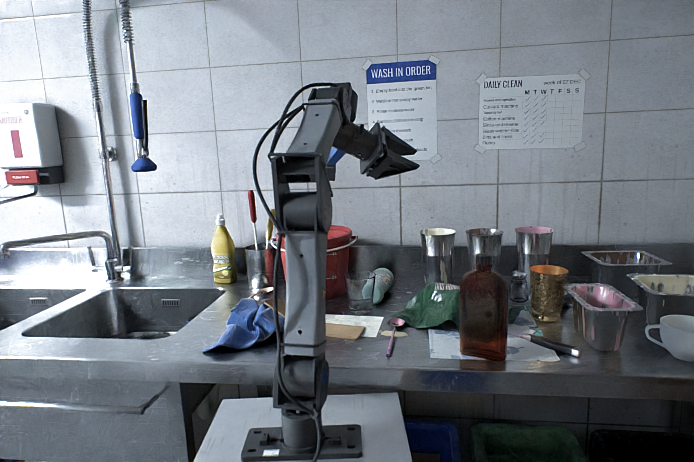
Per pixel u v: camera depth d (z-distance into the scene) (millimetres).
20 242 1448
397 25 1411
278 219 750
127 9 1235
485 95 1411
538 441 1356
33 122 1530
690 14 1298
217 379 981
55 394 1081
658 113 1355
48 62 1590
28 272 1736
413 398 1629
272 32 1467
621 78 1352
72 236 1527
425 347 1017
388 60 1433
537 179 1436
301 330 748
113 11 1526
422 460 1427
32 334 1234
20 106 1526
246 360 991
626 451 1321
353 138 957
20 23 1578
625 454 1329
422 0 1389
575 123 1391
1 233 1740
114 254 1615
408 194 1500
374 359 971
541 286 1110
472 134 1439
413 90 1437
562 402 1556
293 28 1456
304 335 739
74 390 1071
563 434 1332
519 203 1457
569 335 1046
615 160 1395
